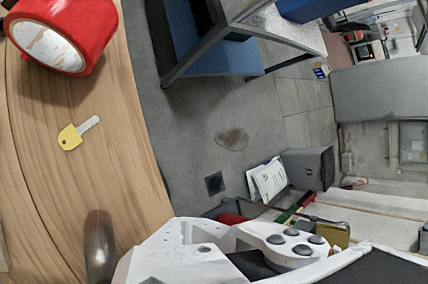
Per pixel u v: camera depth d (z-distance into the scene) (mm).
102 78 161
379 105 1964
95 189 167
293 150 1719
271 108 1643
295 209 1379
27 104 115
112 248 111
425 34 1389
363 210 1071
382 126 2188
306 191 1717
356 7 1645
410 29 2145
